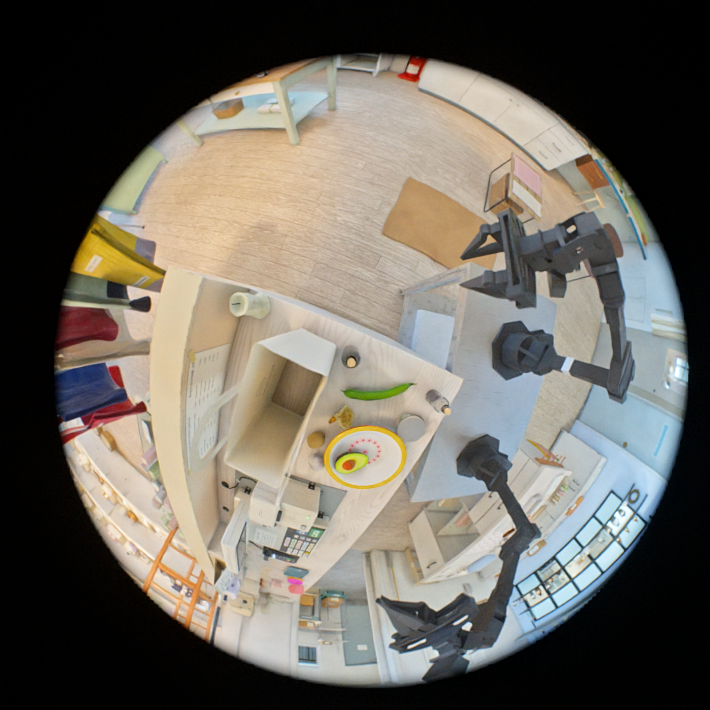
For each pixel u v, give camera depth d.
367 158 1.018
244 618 0.598
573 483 1.440
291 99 0.500
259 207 1.044
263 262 1.172
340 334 0.469
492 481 0.587
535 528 0.294
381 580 1.637
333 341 0.471
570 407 1.919
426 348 1.201
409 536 2.098
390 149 1.001
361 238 1.213
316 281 1.259
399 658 0.529
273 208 1.066
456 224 1.231
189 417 0.318
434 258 1.286
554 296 0.220
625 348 0.160
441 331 1.185
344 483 0.525
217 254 1.092
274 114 0.584
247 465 0.276
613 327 0.147
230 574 0.458
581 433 1.841
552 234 0.138
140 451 1.384
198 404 0.349
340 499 0.599
